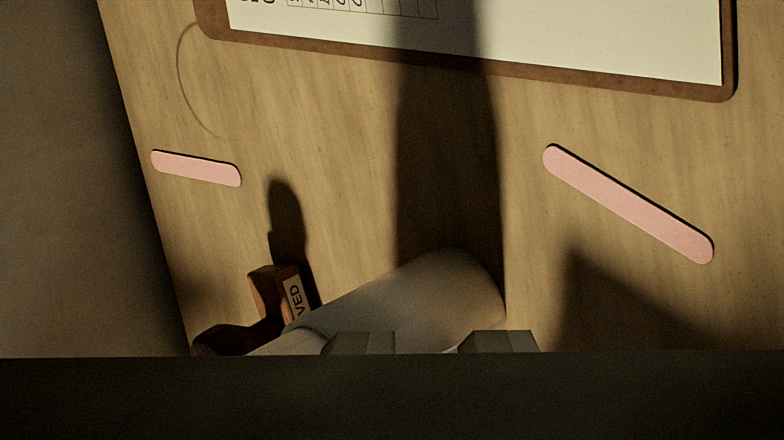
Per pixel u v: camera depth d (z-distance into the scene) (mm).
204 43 691
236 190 718
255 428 84
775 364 94
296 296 690
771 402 87
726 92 467
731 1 453
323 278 688
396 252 637
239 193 717
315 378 93
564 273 560
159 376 94
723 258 497
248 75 673
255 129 685
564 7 504
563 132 533
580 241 547
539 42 519
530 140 547
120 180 792
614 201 525
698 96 476
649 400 88
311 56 631
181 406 88
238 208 723
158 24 716
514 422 84
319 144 651
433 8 555
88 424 85
